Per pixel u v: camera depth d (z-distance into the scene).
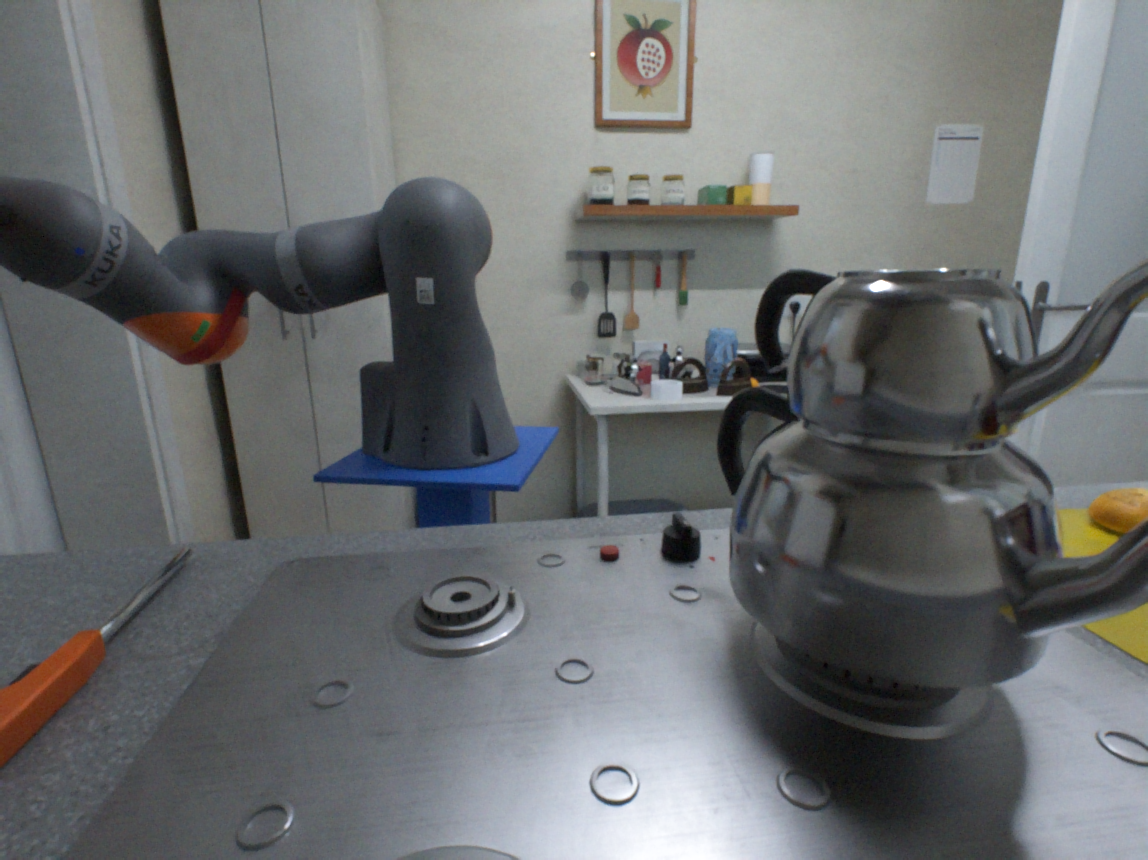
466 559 0.511
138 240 0.810
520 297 2.281
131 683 0.371
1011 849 0.250
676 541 0.501
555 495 2.513
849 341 0.291
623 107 2.144
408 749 0.307
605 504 1.904
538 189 2.188
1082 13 1.518
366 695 0.347
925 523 0.272
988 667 0.279
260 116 1.609
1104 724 0.317
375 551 0.543
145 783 0.289
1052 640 0.389
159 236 1.574
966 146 2.347
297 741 0.313
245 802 0.277
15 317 1.378
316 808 0.274
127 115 1.458
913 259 2.442
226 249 0.927
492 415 0.960
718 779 0.286
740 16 2.123
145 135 1.531
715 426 2.524
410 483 0.878
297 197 1.672
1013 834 0.256
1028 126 2.359
